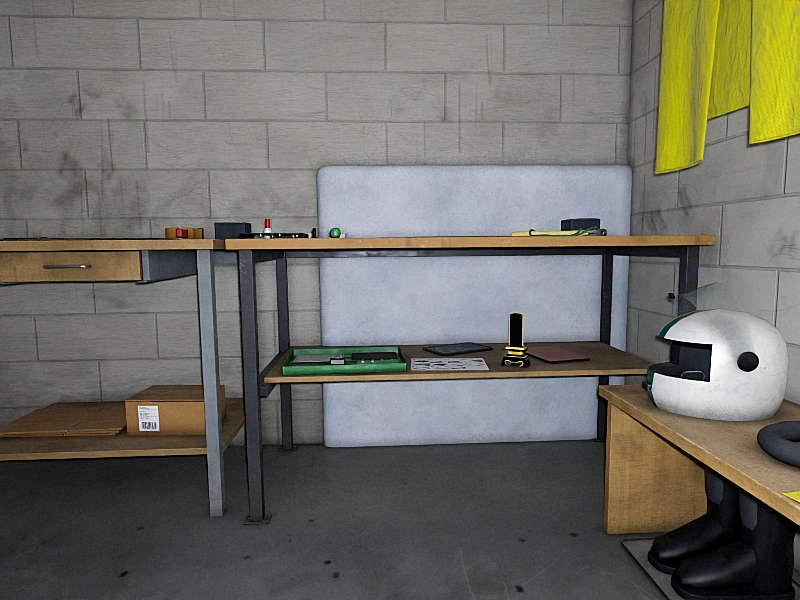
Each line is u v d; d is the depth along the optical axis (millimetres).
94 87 2129
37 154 2143
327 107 2191
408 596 1312
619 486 1570
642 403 1397
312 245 1559
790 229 1398
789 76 1012
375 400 2287
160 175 2181
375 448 2281
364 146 2217
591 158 2279
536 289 2276
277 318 2272
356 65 2180
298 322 2280
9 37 2090
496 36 2201
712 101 1312
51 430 1836
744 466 995
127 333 2242
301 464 2119
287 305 2214
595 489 1879
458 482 1945
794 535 1265
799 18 988
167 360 2264
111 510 1760
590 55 2232
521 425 2338
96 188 2171
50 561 1474
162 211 2196
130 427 1835
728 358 1227
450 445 2307
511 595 1313
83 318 2224
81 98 2130
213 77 2152
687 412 1287
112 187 2174
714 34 1227
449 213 2219
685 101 1358
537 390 2325
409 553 1497
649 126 2100
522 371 1766
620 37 2231
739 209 1592
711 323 1267
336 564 1448
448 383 2298
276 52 2156
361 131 2209
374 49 2177
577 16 2211
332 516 1707
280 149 2198
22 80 2110
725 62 1261
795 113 1003
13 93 2113
